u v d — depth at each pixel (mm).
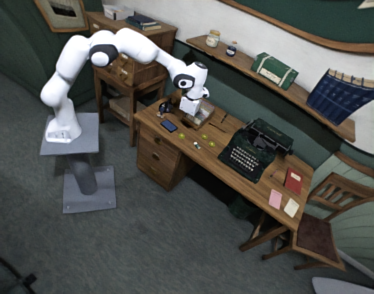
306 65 1112
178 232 1645
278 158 1432
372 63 979
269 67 1069
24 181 1567
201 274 1475
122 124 2261
